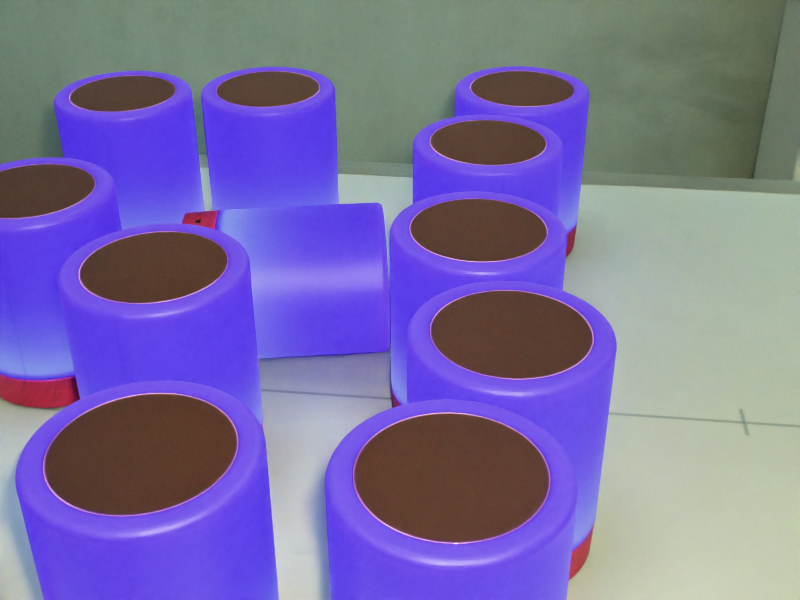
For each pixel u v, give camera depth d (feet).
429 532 1.213
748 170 4.273
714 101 4.143
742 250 2.635
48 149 4.599
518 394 1.444
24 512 1.275
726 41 4.018
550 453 1.330
